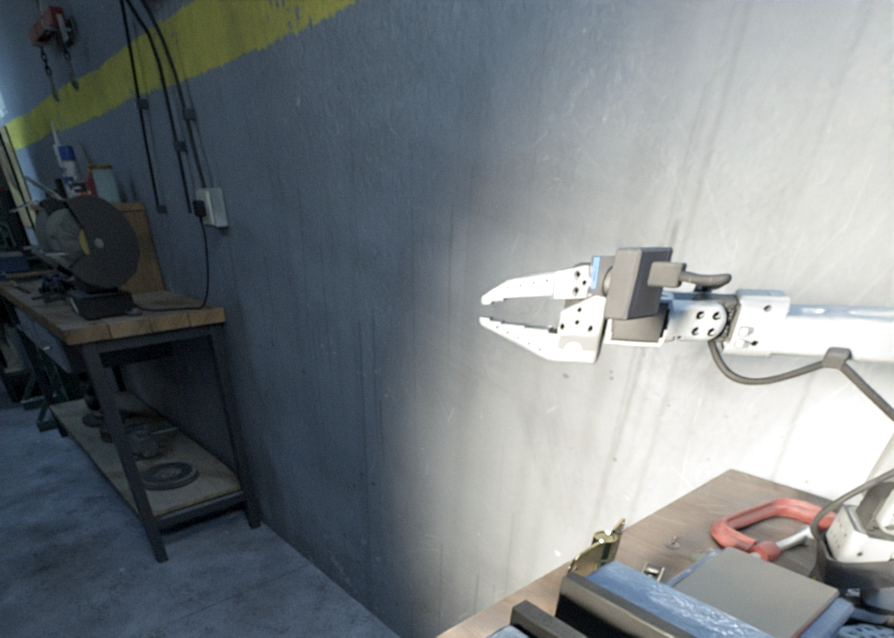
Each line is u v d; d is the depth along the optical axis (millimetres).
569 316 387
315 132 1175
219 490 2299
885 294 577
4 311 5004
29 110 2842
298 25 1090
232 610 1966
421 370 1208
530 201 849
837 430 656
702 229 683
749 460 747
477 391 1099
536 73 766
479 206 925
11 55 2711
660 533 627
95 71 1972
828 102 554
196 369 2377
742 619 308
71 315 1840
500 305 971
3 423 3680
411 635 1756
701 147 651
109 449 2703
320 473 1814
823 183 580
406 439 1355
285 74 1177
